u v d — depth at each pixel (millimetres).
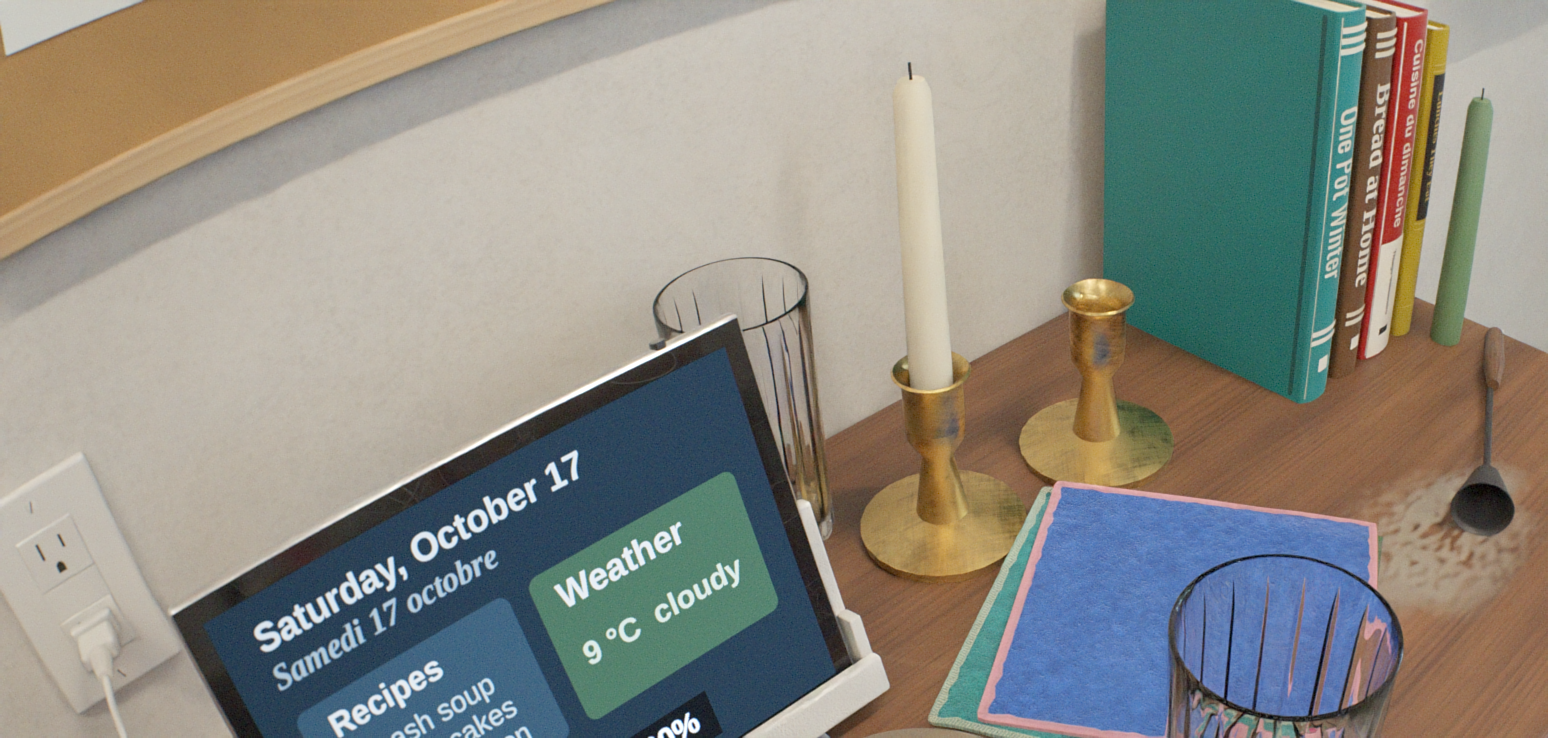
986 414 745
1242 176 707
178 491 422
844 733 538
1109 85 747
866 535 641
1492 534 650
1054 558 625
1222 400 759
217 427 429
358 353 475
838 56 618
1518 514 669
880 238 698
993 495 665
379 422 496
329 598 356
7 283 325
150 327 387
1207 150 717
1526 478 696
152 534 416
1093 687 553
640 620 450
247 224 409
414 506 377
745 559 482
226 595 328
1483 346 818
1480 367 796
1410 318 826
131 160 342
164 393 402
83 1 302
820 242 665
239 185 399
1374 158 694
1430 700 556
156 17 331
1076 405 737
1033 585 609
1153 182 759
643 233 573
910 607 607
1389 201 734
